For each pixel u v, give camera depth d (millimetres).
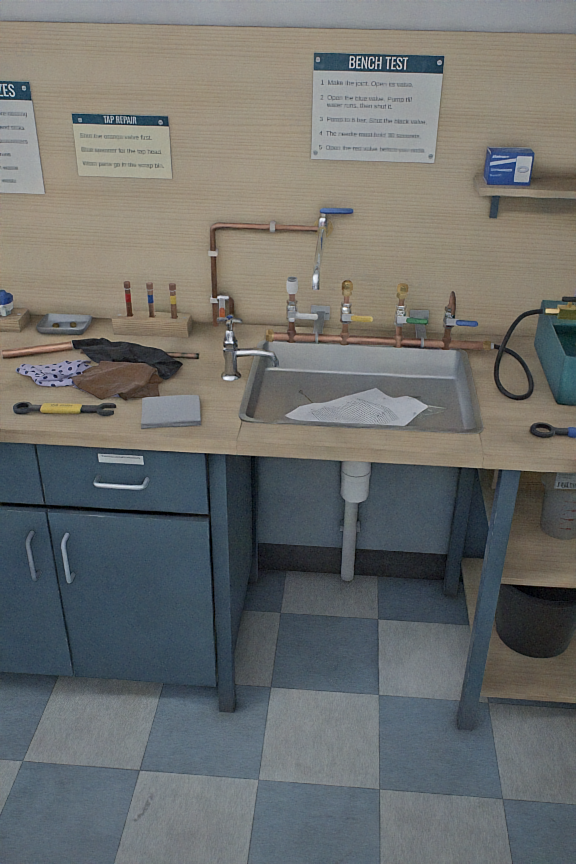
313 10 1931
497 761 2159
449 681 2387
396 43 1935
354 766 2141
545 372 2072
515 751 2186
